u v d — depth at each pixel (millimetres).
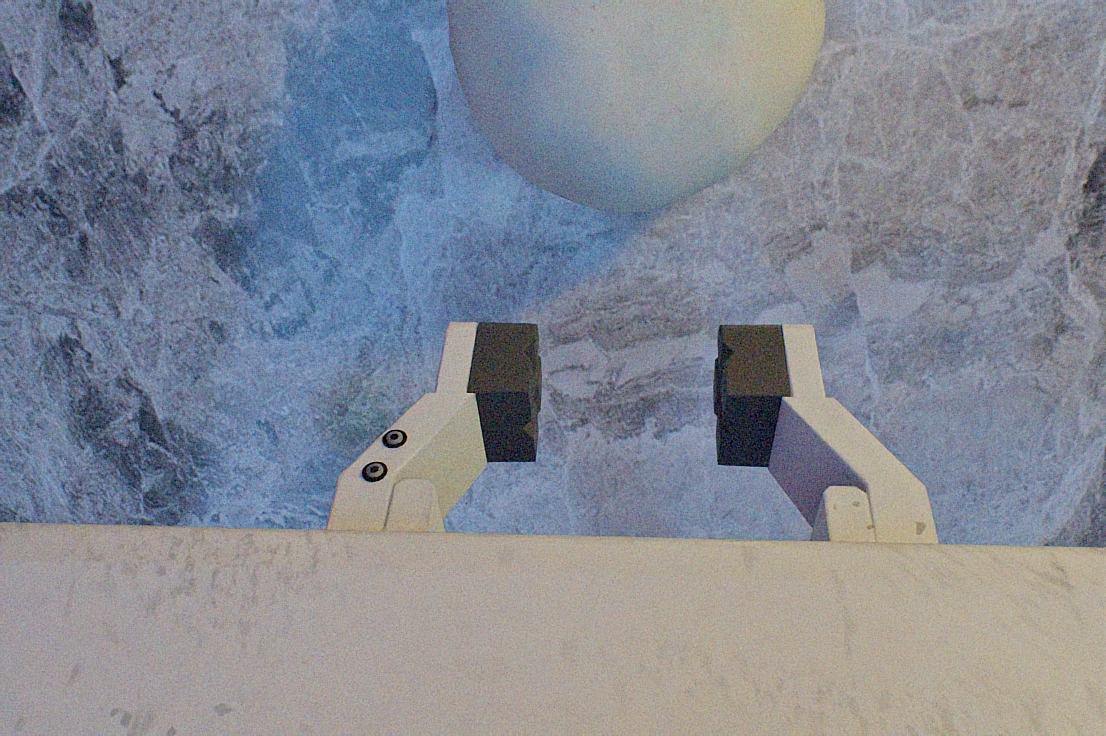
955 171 262
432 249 286
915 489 128
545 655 107
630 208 241
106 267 298
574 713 103
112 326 308
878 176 264
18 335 313
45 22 265
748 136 224
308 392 313
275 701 105
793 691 103
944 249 272
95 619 112
